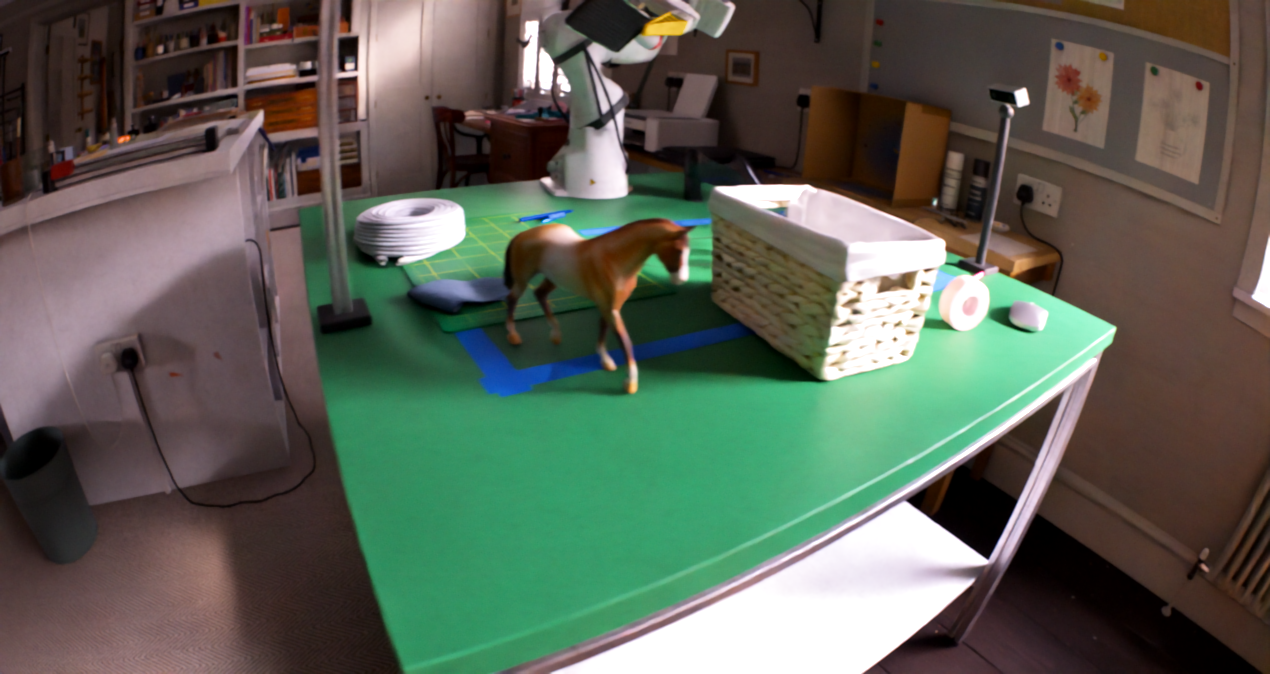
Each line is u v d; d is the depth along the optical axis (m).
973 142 1.580
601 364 0.593
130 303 1.142
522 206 1.150
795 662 0.886
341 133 4.168
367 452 0.437
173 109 3.301
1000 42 1.387
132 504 1.262
